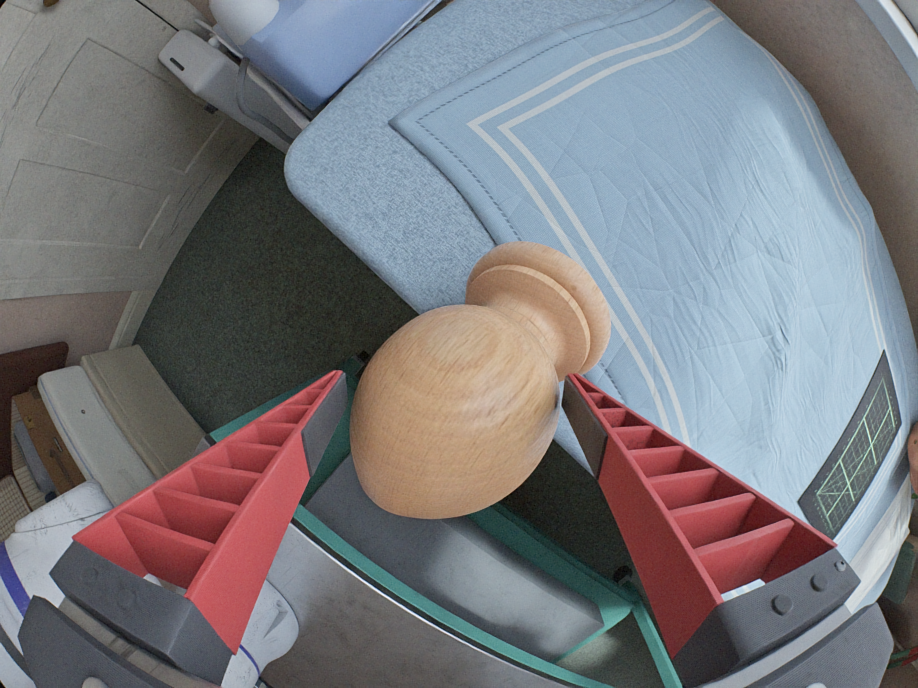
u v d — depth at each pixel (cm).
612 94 20.4
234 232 107.8
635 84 20.2
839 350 21.2
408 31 21.6
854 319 21.2
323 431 11.2
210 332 112.1
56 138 35.3
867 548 24.2
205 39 53.7
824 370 21.3
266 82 22.8
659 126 20.6
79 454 60.4
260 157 104.5
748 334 21.9
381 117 21.3
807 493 22.9
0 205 27.9
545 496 114.2
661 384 22.6
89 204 58.8
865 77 12.0
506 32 20.2
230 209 106.9
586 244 21.8
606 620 96.3
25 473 56.9
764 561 5.7
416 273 22.5
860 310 21.1
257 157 104.5
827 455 22.8
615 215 21.5
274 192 105.9
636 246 21.7
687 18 18.9
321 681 44.6
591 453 10.7
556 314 16.4
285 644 38.4
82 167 48.6
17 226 37.0
